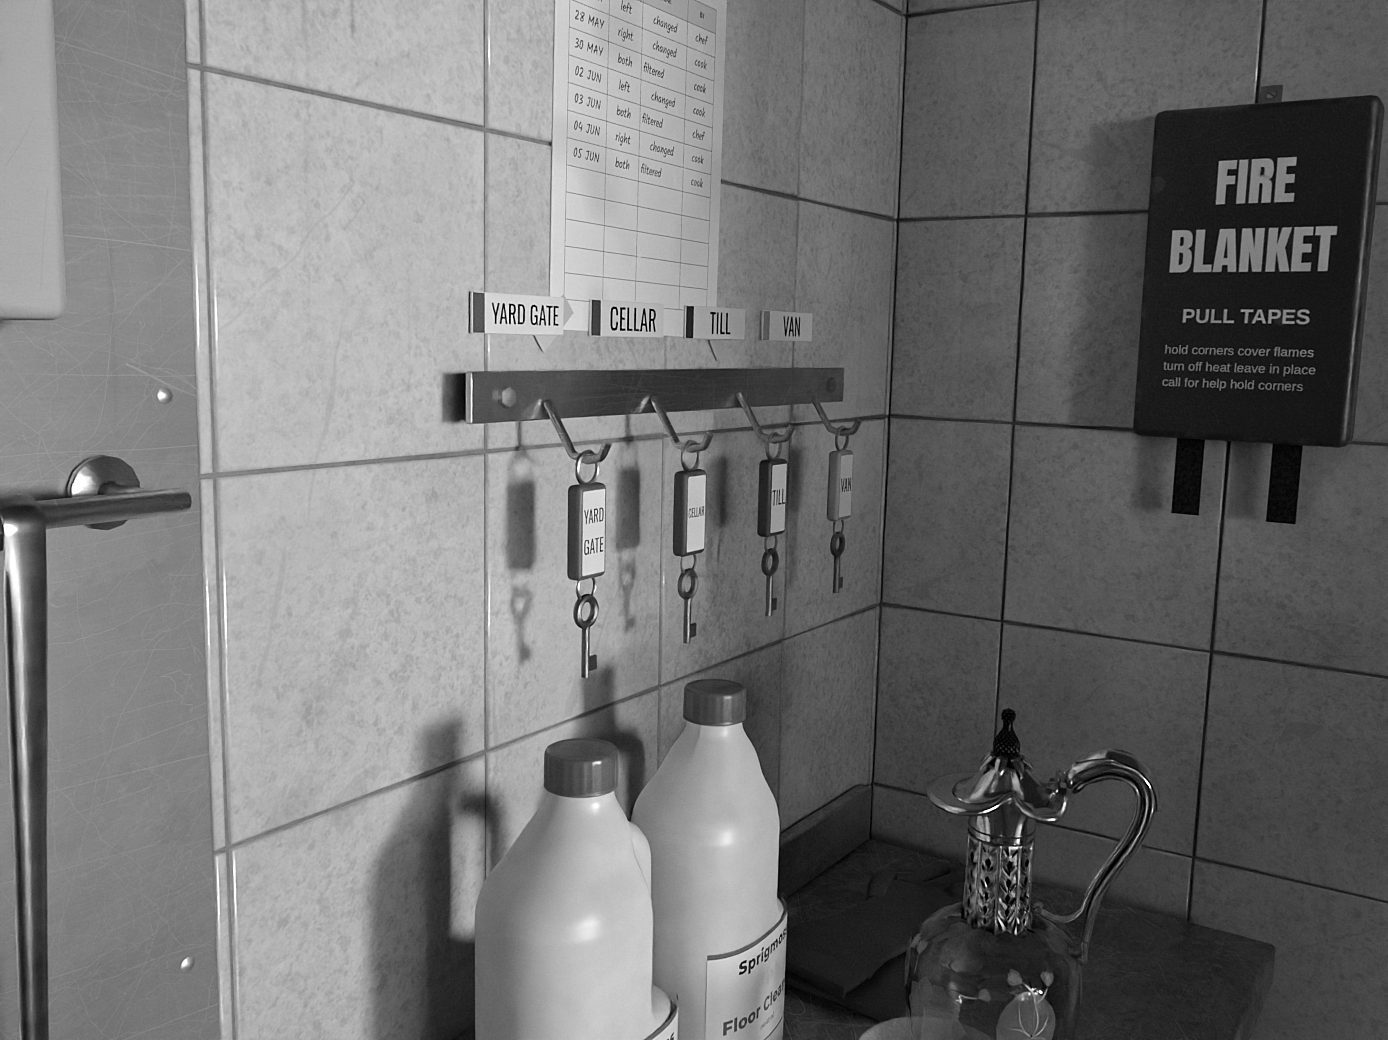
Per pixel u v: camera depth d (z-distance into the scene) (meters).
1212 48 1.107
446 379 0.774
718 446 1.045
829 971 1.025
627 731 0.975
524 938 0.679
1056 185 1.197
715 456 1.043
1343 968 1.128
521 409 0.796
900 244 1.293
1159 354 1.123
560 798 0.712
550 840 0.703
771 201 1.077
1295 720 1.129
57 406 0.570
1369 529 1.079
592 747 0.727
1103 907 1.189
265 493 0.670
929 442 1.298
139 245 0.595
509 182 0.804
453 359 0.777
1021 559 1.256
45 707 0.518
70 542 0.581
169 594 0.627
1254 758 1.152
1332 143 1.028
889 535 1.335
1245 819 1.162
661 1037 0.736
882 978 1.036
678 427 0.992
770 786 1.181
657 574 0.989
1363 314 1.046
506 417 0.785
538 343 0.843
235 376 0.647
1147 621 1.193
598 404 0.861
